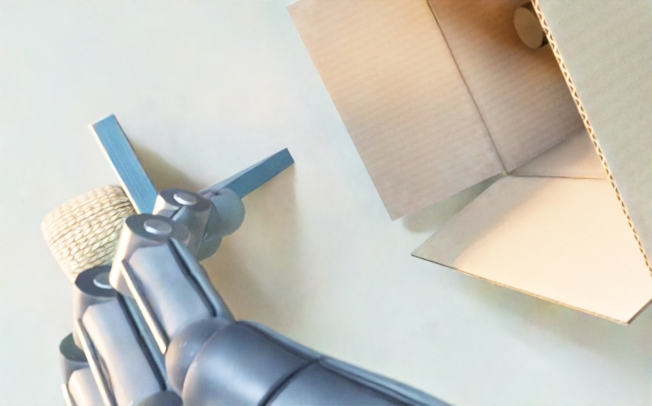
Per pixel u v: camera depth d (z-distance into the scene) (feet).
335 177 2.627
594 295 1.557
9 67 2.332
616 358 2.956
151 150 2.454
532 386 2.856
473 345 2.785
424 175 2.525
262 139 2.554
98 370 0.615
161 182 2.465
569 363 2.898
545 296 1.679
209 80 2.501
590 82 1.254
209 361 0.488
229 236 2.529
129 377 0.585
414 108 2.477
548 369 2.873
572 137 2.544
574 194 2.028
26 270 2.357
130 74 2.431
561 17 1.232
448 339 2.757
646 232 1.297
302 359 0.491
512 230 2.080
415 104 2.474
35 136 2.357
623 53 1.297
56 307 2.383
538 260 1.840
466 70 2.451
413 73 2.451
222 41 2.510
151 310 0.558
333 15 2.421
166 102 2.464
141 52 2.439
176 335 0.522
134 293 0.579
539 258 1.845
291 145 2.582
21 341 2.357
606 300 1.515
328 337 2.631
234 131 2.527
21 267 2.353
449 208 2.748
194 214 0.688
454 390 2.767
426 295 2.730
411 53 2.437
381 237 2.678
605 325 2.939
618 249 1.652
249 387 0.476
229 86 2.520
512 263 1.913
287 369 0.482
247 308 2.551
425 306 2.729
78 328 0.664
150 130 2.452
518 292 2.832
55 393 2.388
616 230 1.726
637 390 2.985
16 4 2.334
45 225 2.050
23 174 2.349
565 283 1.670
